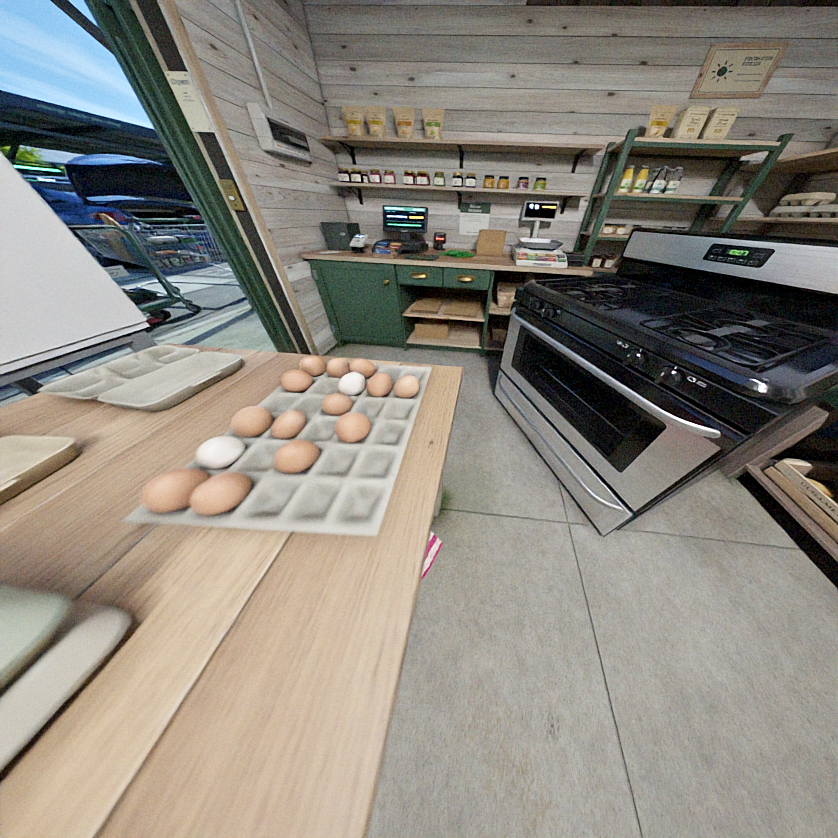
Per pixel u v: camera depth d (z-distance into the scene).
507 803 0.429
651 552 0.765
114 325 0.557
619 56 1.224
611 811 0.427
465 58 1.273
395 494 0.289
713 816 0.427
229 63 0.931
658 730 0.497
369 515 0.263
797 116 1.295
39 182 3.274
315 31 1.262
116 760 0.146
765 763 0.471
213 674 0.174
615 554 0.757
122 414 0.379
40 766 0.143
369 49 1.284
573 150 1.378
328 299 1.562
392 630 0.196
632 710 0.516
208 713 0.160
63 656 0.151
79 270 0.500
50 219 0.460
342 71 1.343
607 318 0.634
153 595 0.207
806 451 1.141
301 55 1.239
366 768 0.147
